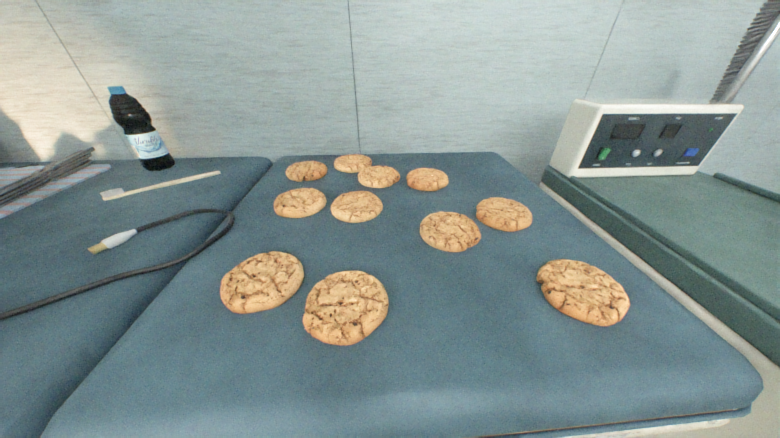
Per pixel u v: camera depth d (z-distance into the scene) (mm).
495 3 521
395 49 555
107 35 503
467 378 204
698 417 215
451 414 190
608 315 237
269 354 219
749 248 350
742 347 278
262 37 525
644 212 429
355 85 591
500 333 237
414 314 253
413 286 284
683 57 607
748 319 272
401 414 188
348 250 334
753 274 308
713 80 644
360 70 574
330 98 603
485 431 196
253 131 634
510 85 616
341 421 185
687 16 558
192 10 492
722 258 332
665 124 481
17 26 484
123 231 367
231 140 643
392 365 212
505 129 680
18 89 543
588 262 318
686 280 328
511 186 498
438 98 621
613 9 541
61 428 176
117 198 449
